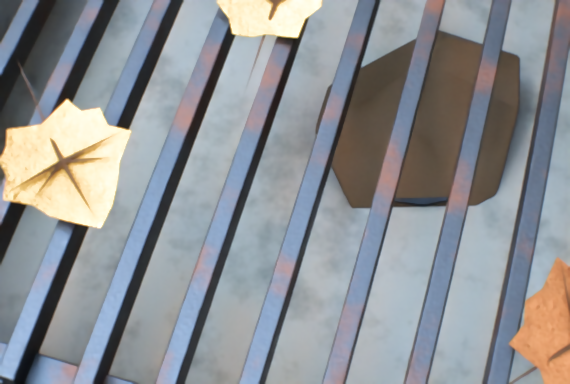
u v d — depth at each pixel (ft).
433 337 1.202
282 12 1.414
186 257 1.628
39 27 1.462
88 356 1.188
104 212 1.248
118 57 1.810
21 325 1.205
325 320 1.579
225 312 1.584
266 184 1.690
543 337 1.186
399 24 1.847
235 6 1.409
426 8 1.431
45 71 1.796
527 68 1.804
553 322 1.191
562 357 1.182
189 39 1.828
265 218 1.661
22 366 1.191
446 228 1.269
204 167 1.705
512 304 1.221
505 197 1.681
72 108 1.324
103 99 1.768
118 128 1.283
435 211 1.669
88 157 1.291
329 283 1.608
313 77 1.791
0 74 1.376
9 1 1.664
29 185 1.262
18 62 1.362
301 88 1.780
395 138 1.330
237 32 1.389
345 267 1.621
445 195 1.670
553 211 1.670
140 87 1.395
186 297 1.224
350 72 1.378
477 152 1.321
